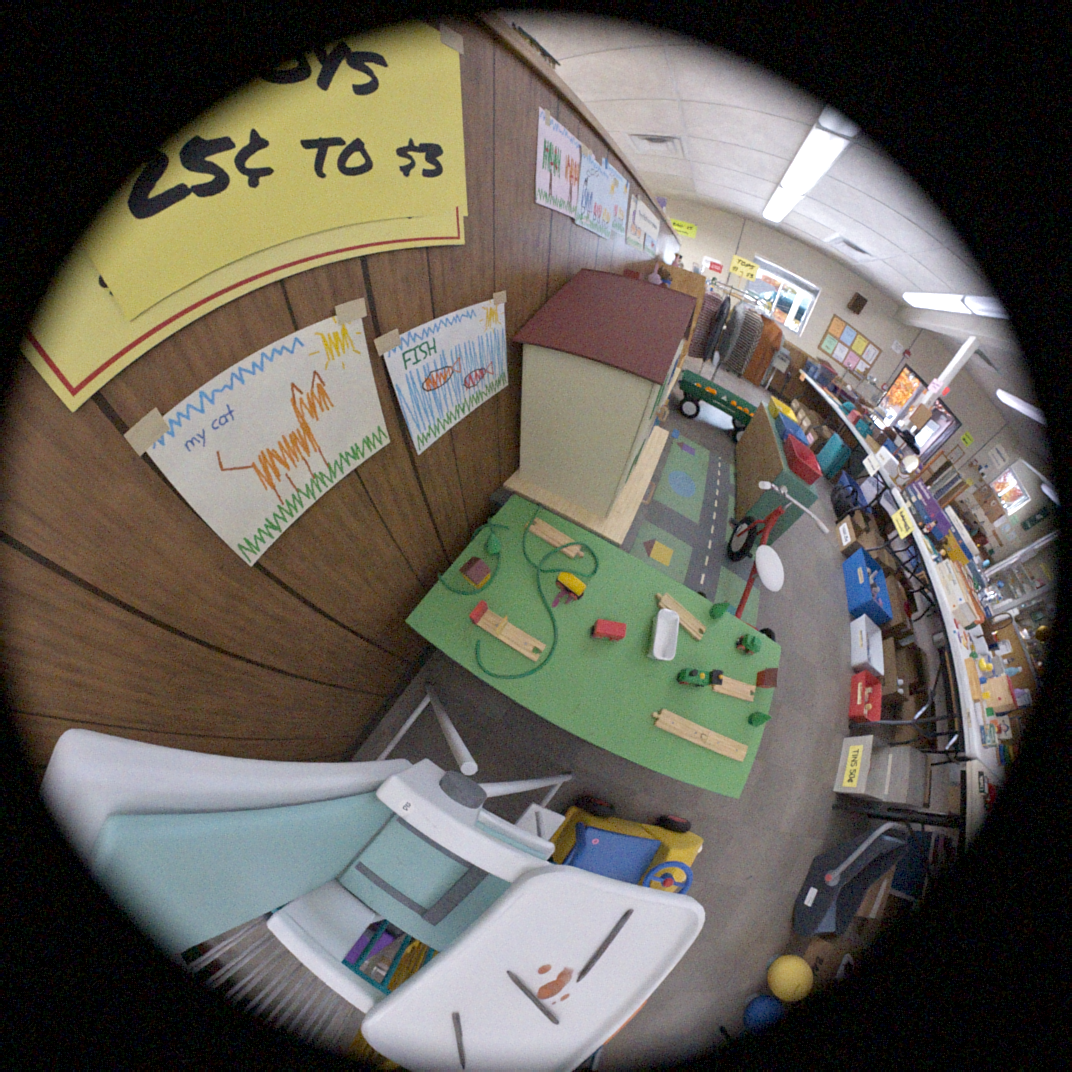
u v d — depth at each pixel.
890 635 0.738
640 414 0.476
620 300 0.427
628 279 0.434
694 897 0.358
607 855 0.419
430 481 0.536
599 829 0.476
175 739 0.133
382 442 0.374
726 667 0.516
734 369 1.794
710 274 2.282
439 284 0.273
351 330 0.222
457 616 0.589
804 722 0.716
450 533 0.708
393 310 0.251
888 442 1.109
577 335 0.432
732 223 1.357
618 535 0.735
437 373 0.386
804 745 0.650
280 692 0.357
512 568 0.654
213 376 0.118
